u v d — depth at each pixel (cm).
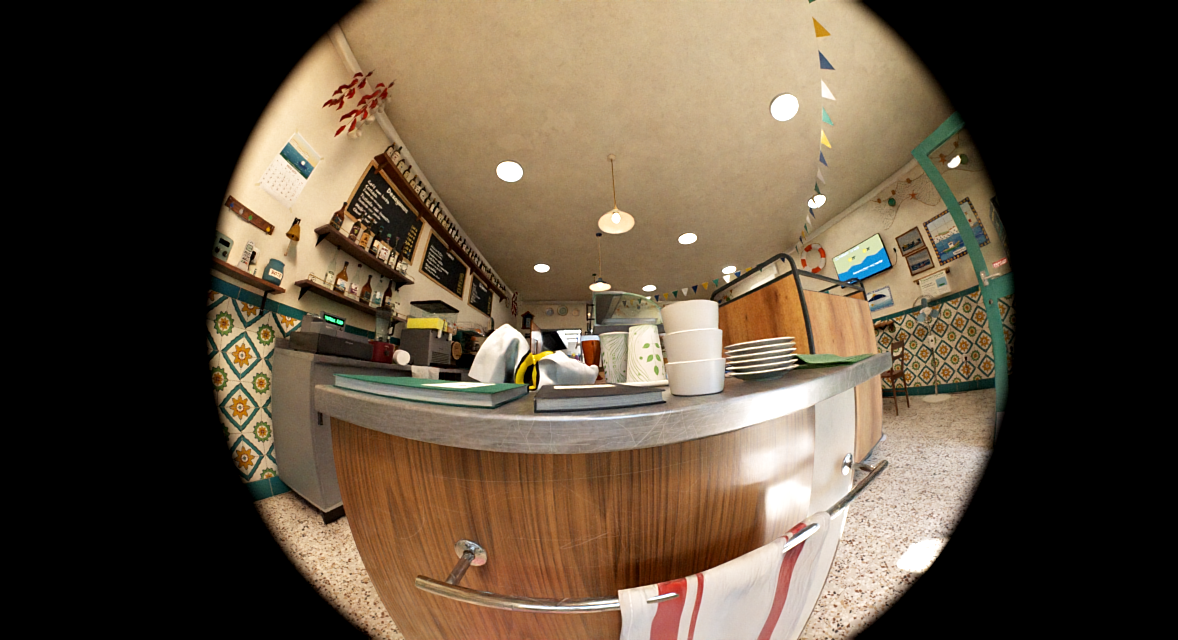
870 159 125.4
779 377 24.9
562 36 78.2
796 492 15.5
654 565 12.6
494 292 441.6
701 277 509.4
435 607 7.2
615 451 15.3
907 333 143.7
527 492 13.5
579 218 292.0
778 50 68.0
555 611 6.7
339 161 69.4
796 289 79.2
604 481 14.5
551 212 274.3
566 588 11.0
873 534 28.4
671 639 5.9
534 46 82.3
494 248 343.6
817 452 17.9
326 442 46.4
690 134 164.0
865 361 20.1
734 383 27.4
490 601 6.3
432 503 11.7
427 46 56.0
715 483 15.3
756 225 299.8
